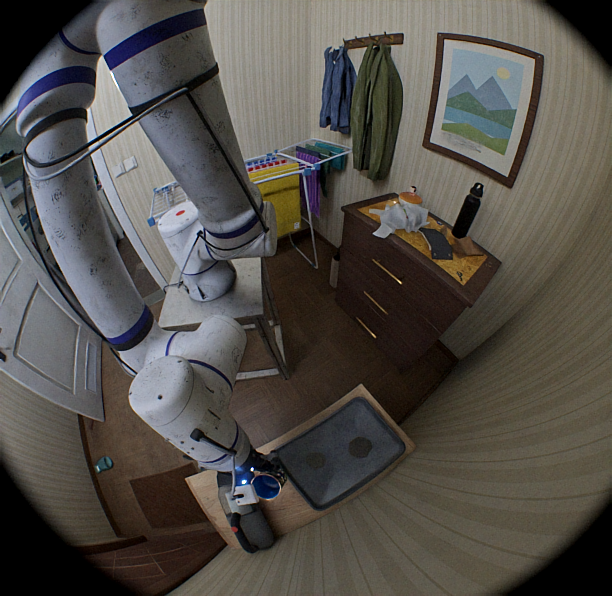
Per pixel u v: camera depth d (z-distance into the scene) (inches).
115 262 7.90
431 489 8.99
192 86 5.21
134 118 3.87
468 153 24.40
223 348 11.93
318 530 10.75
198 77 5.10
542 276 21.78
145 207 40.85
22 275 14.18
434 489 8.73
